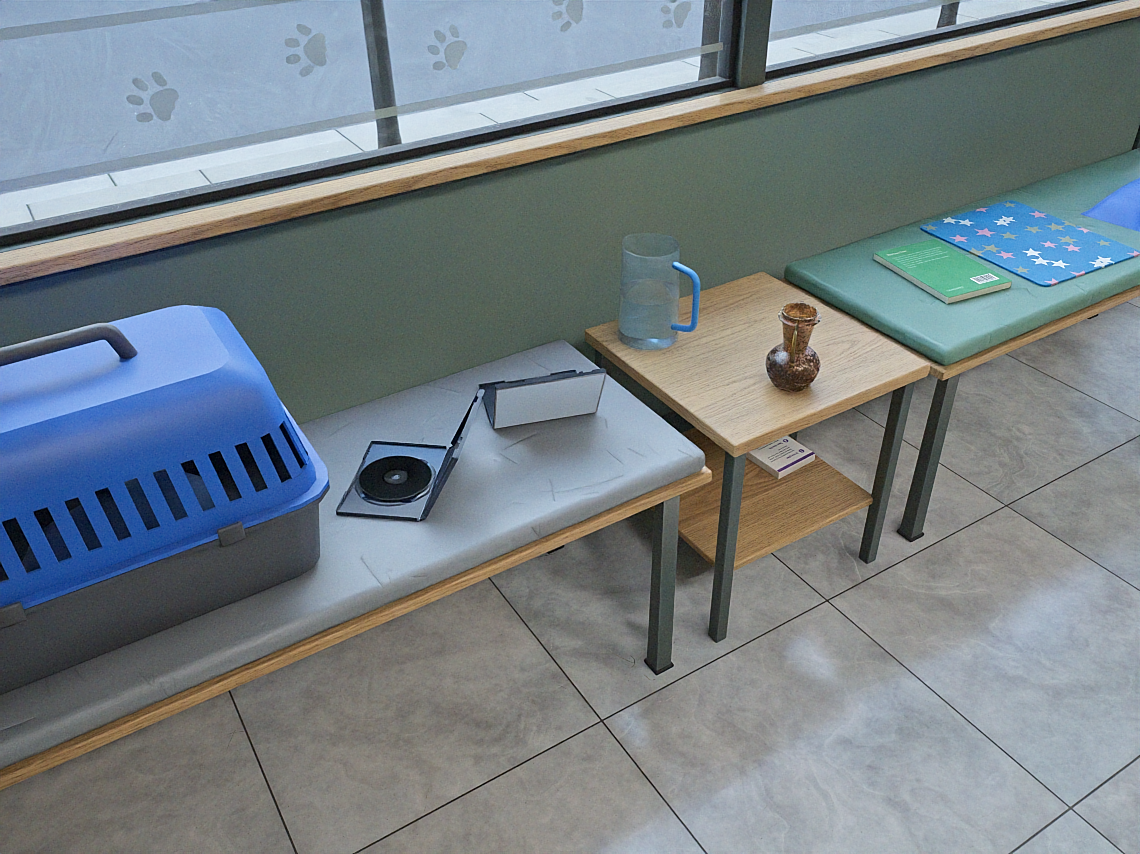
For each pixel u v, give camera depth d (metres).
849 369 1.609
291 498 1.133
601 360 1.748
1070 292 1.801
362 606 1.204
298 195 1.412
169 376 1.059
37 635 1.051
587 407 1.484
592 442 1.449
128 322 1.161
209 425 1.057
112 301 1.388
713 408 1.524
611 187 1.760
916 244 1.951
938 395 1.741
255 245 1.459
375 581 1.218
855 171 2.086
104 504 1.178
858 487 1.820
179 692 1.119
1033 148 2.387
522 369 1.622
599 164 1.721
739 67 1.775
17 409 1.012
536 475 1.387
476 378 1.602
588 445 1.443
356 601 1.198
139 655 1.127
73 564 1.029
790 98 1.799
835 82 1.840
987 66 2.147
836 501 1.789
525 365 1.632
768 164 1.940
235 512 1.103
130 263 1.376
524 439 1.459
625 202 1.794
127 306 1.403
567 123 1.652
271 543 1.155
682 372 1.613
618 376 2.007
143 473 1.038
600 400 1.541
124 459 1.023
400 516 1.309
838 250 1.969
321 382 1.636
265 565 1.171
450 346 1.742
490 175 1.615
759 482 1.839
